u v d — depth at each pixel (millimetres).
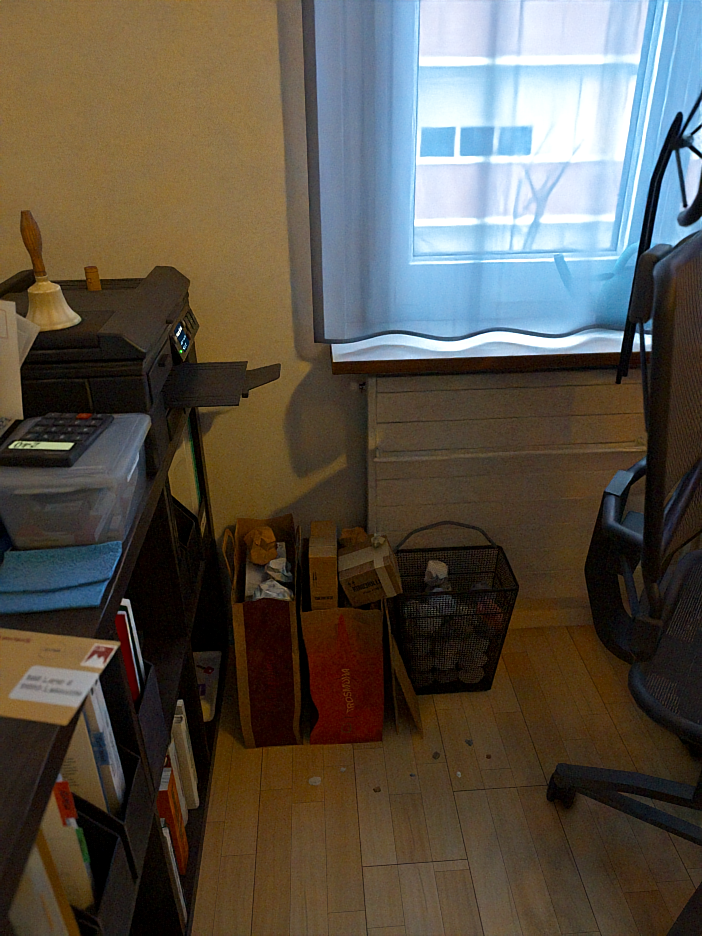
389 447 1538
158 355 1116
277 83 1256
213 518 1683
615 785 1297
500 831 1377
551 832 1374
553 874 1300
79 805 833
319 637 1417
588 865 1315
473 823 1393
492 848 1346
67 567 876
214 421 1562
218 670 1699
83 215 1339
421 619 1550
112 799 899
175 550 1235
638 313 912
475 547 1658
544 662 1785
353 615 1404
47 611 809
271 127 1289
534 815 1407
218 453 1601
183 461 1458
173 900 1119
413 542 1664
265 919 1235
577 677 1738
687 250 792
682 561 1231
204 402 1182
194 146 1295
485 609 1548
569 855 1332
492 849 1345
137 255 1381
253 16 1205
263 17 1207
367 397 1476
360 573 1379
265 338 1479
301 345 1491
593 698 1677
